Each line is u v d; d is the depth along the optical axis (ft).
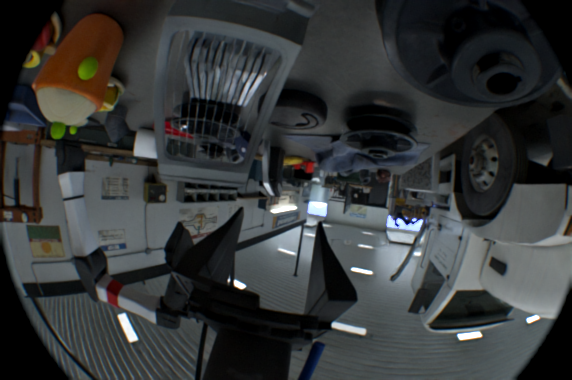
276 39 0.192
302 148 1.692
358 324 13.980
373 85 0.455
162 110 0.221
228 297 0.257
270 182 1.764
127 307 0.660
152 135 1.166
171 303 0.822
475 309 3.489
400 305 16.397
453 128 0.528
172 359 5.991
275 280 23.053
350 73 0.423
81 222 0.547
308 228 55.540
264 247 35.466
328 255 0.384
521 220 1.099
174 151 5.176
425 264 7.260
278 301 18.056
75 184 0.518
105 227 3.987
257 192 13.798
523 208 1.084
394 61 0.211
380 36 0.245
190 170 0.341
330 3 0.188
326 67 0.417
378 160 1.311
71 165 0.466
